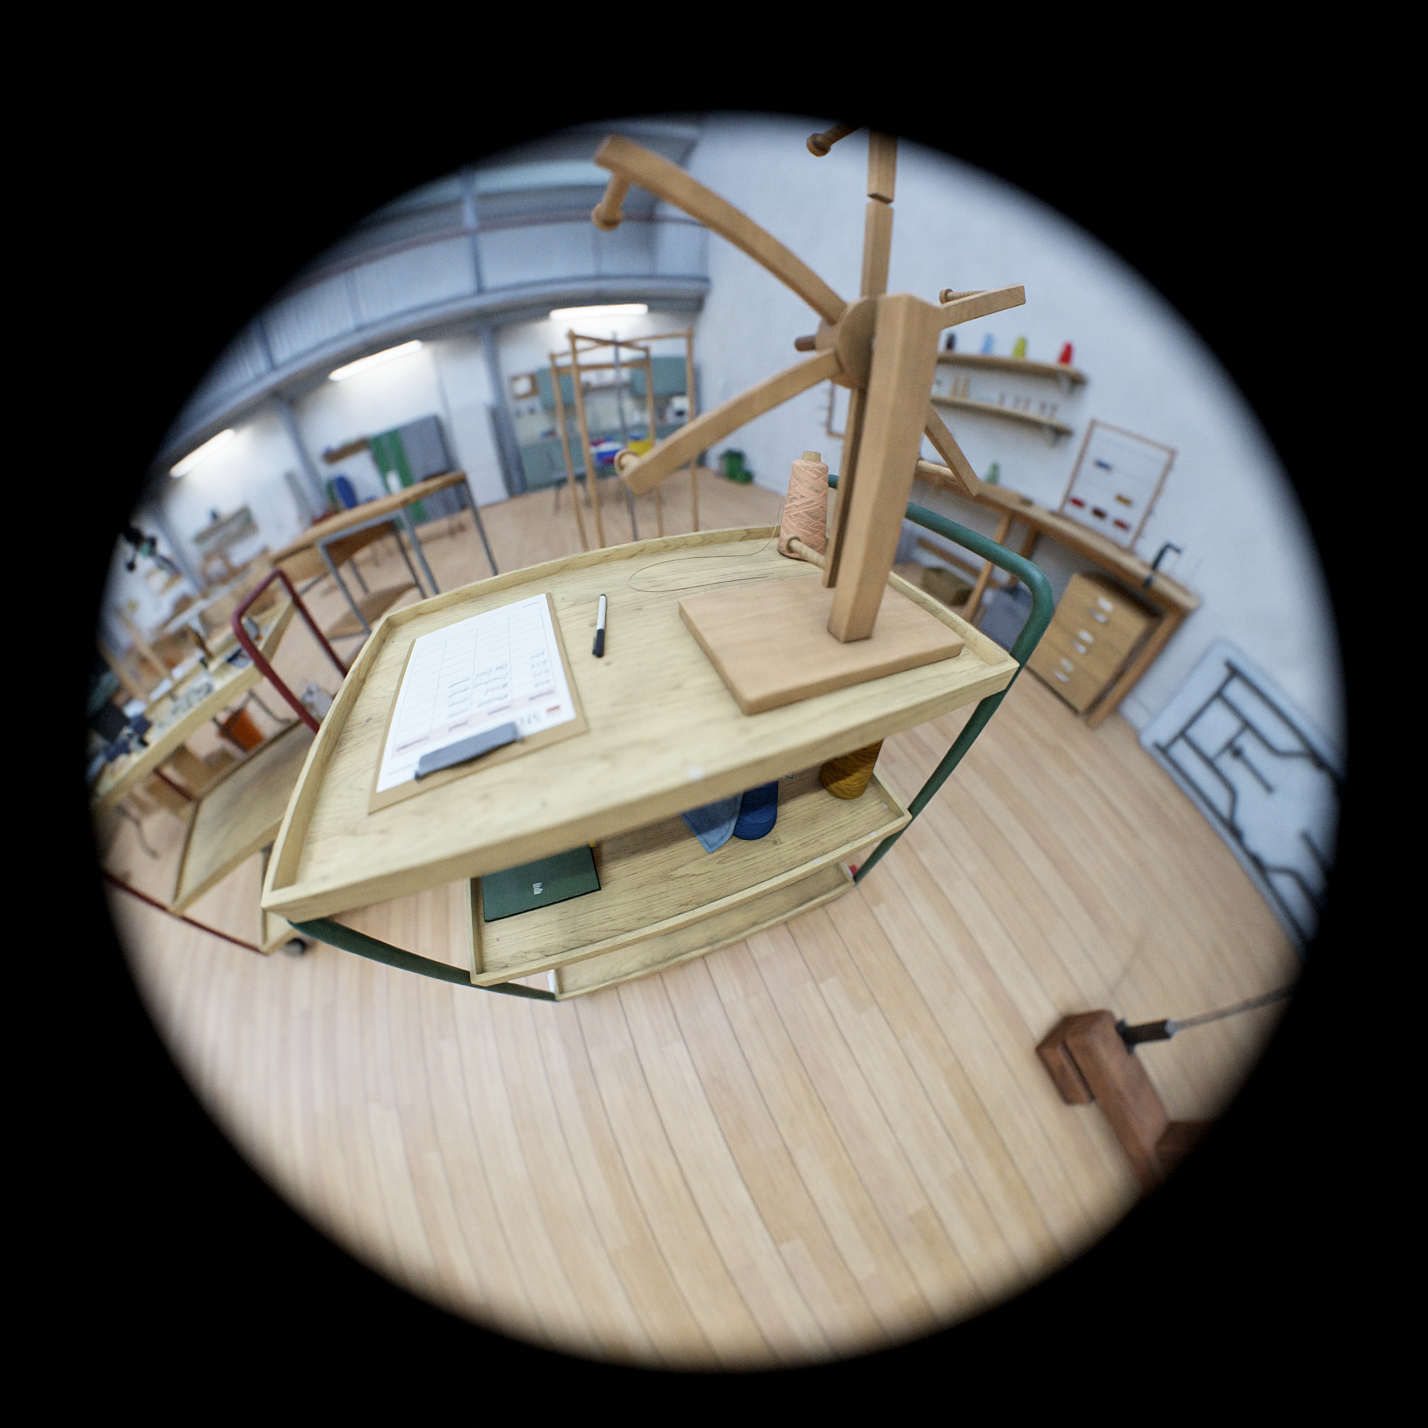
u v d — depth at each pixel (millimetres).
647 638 411
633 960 790
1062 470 1416
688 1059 743
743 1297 318
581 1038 764
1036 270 771
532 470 4956
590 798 241
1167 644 1204
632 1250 401
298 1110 430
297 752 755
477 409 3823
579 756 297
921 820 1193
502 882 549
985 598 2339
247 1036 508
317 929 213
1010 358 1185
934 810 1218
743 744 305
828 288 153
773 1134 612
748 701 311
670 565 555
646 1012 821
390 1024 700
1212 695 973
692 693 347
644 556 586
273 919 706
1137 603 1209
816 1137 600
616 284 3118
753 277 2728
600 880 576
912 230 1133
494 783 278
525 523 3827
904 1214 431
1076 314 784
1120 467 1089
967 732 460
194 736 1509
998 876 1030
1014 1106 562
